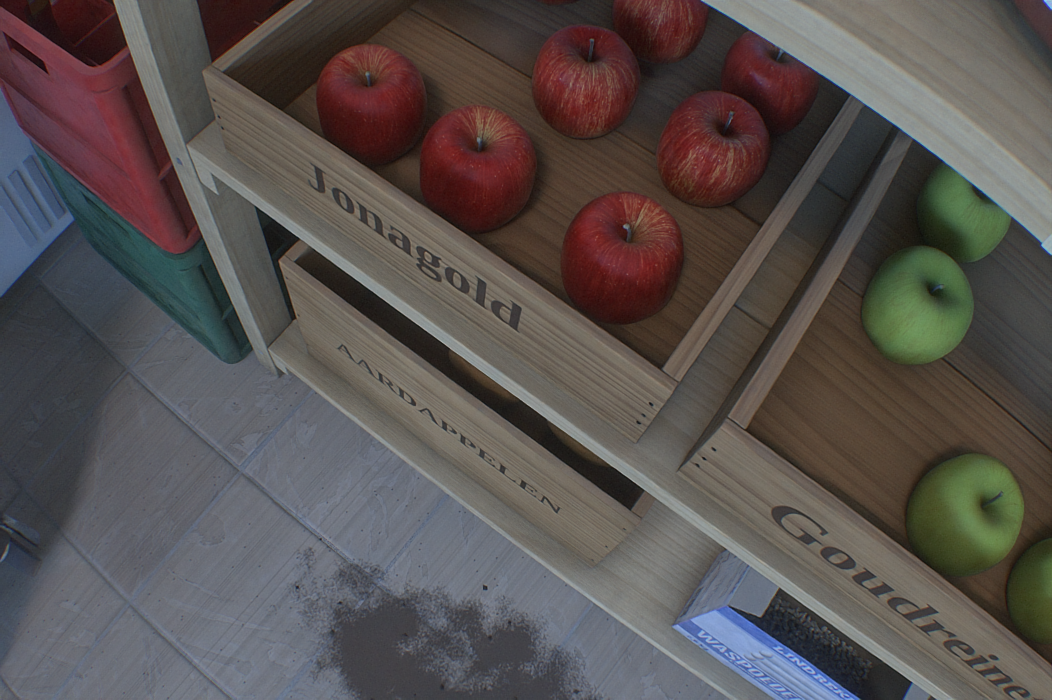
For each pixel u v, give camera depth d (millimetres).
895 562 403
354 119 506
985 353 546
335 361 842
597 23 632
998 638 386
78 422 928
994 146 180
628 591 822
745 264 459
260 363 976
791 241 572
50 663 809
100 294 995
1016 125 183
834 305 547
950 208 531
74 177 763
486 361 514
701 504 490
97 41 714
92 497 893
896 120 197
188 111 541
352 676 847
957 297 485
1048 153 181
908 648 463
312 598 877
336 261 544
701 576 834
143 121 571
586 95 531
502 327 494
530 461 688
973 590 475
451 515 929
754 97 561
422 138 570
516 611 893
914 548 471
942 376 534
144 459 918
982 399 530
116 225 818
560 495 707
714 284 544
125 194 679
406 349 687
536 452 662
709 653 800
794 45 201
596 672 873
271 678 838
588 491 654
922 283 487
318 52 560
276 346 892
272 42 507
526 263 537
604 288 480
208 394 957
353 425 959
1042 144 182
